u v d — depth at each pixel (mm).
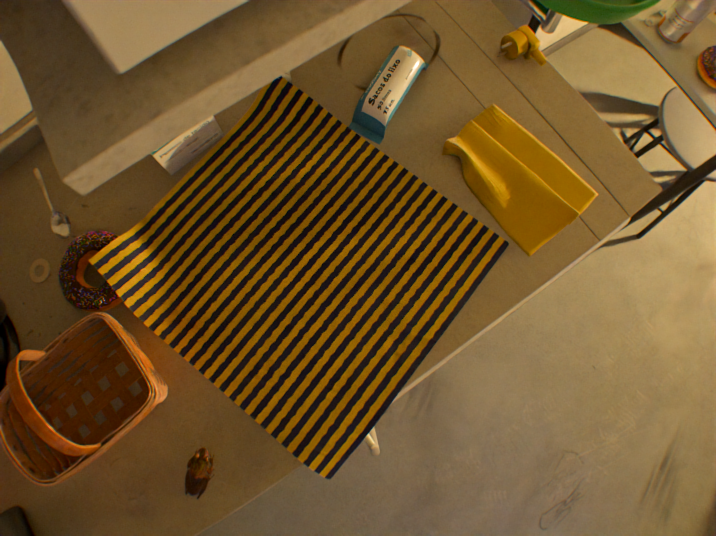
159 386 488
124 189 609
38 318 561
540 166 618
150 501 505
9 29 200
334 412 532
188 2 165
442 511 1306
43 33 200
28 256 584
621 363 1419
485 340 1438
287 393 538
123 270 545
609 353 1428
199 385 542
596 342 1437
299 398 537
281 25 198
